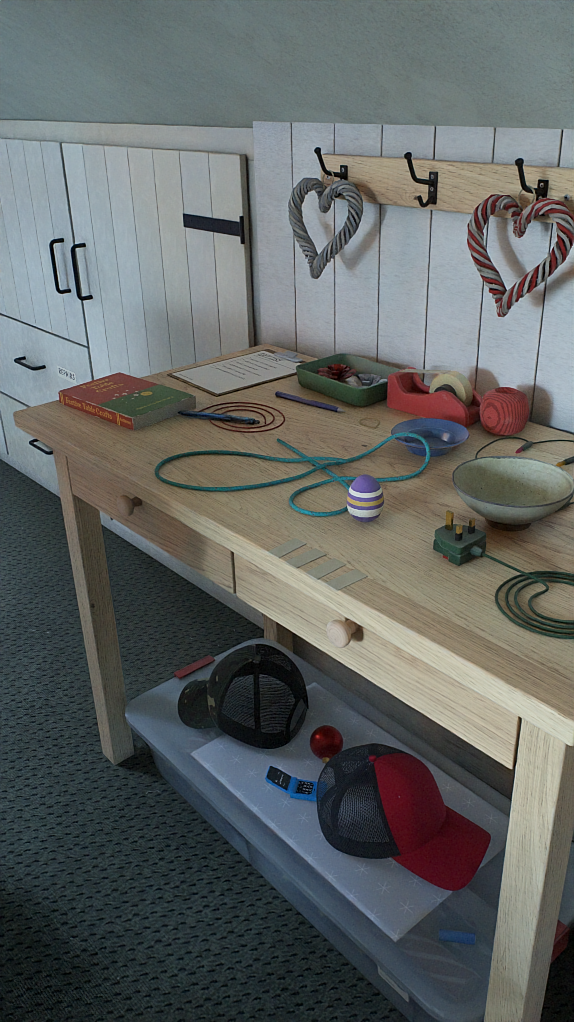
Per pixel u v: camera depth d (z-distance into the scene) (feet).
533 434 4.125
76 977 4.336
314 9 3.555
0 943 4.519
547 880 2.858
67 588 7.662
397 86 3.934
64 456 4.652
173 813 5.284
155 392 4.614
